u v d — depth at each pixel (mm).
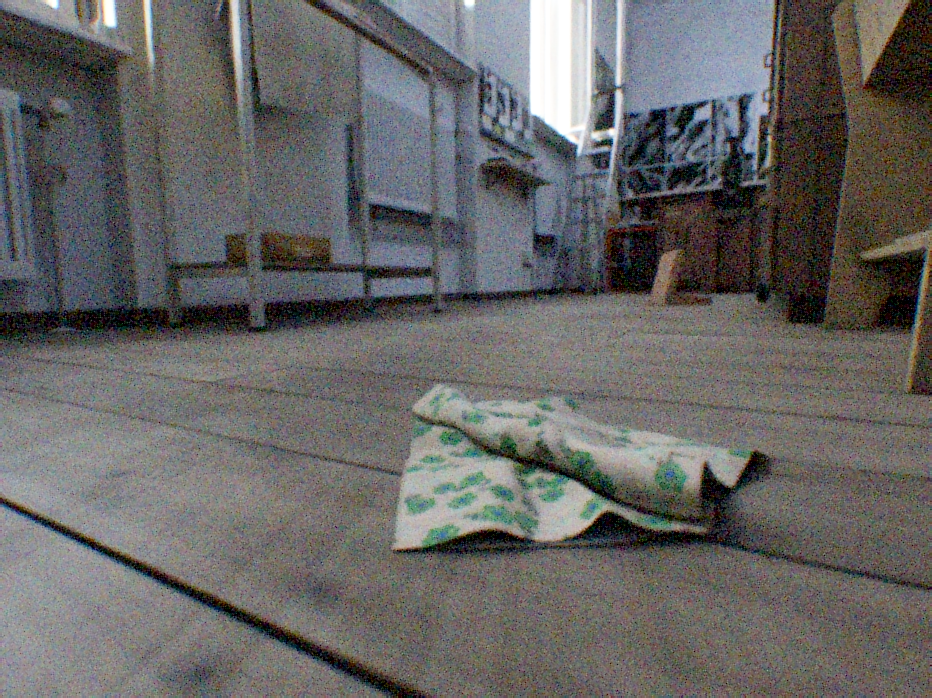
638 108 7187
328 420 462
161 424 456
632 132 7255
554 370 703
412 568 218
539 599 196
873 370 667
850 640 171
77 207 1583
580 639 173
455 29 3461
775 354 822
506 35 3821
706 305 2421
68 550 239
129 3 1563
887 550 227
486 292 3663
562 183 5121
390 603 195
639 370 693
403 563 222
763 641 171
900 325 1278
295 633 179
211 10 1793
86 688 156
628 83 7221
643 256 7343
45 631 183
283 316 2063
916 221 1105
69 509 282
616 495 270
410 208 2913
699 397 528
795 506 273
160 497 297
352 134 2629
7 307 1444
